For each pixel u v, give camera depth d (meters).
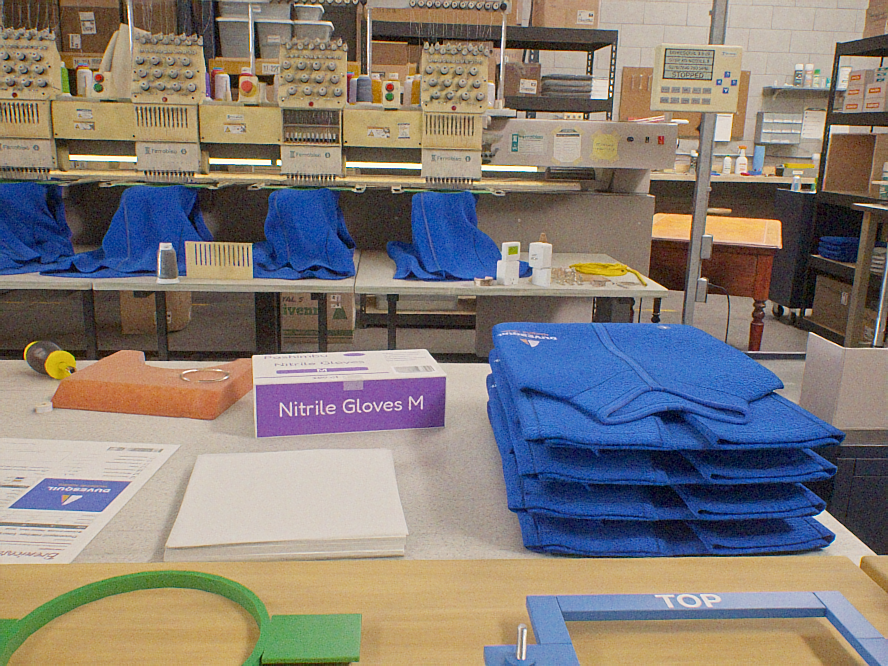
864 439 0.957
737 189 7.994
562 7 4.891
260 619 0.542
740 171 7.855
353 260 3.062
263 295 3.388
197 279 2.600
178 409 1.059
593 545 0.728
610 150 3.180
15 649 0.517
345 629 0.530
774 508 0.735
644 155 3.195
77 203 3.201
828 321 5.269
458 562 0.638
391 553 0.719
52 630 0.539
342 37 7.456
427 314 5.220
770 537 0.751
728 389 0.837
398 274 2.703
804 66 7.799
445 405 1.034
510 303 3.555
